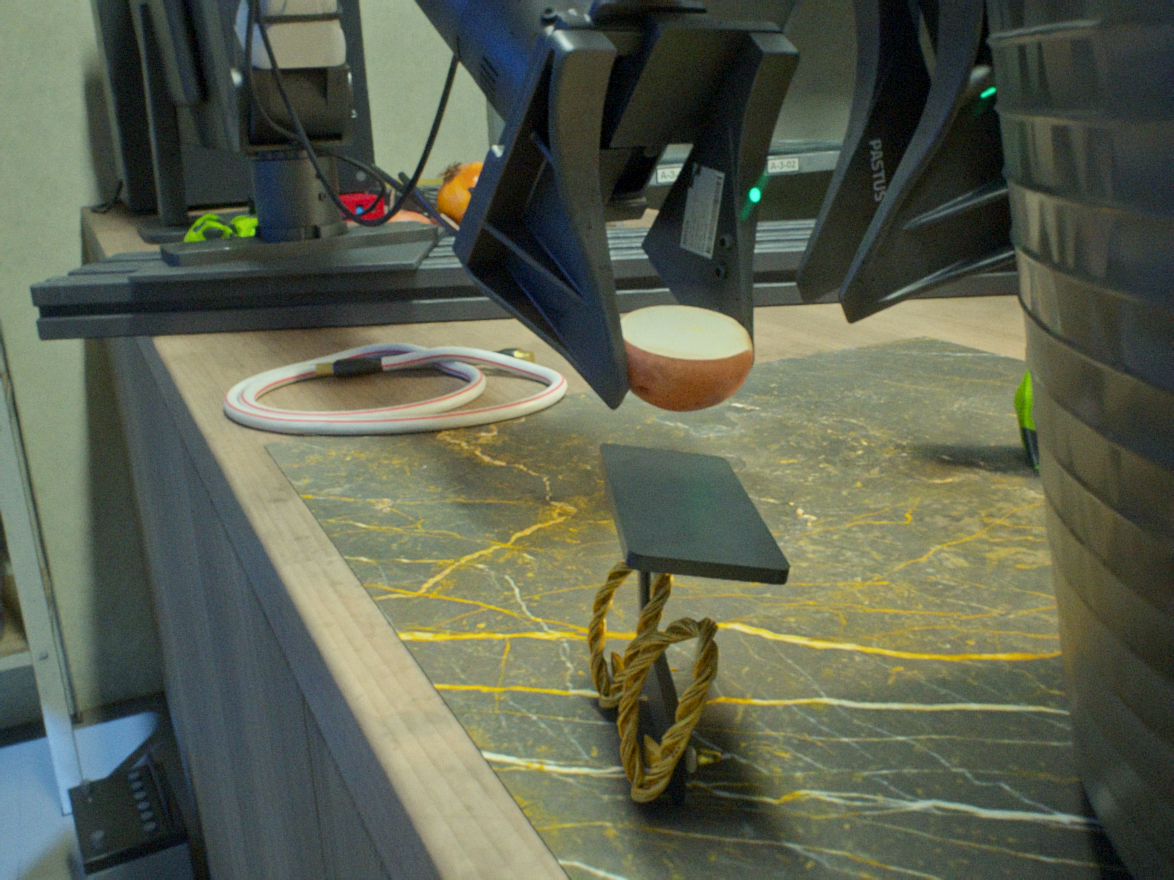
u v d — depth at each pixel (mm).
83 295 803
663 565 231
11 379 1923
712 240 439
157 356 784
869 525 411
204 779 1229
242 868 878
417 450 522
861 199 438
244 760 684
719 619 345
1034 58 175
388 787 280
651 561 231
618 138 419
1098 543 191
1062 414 196
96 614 2125
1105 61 154
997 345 668
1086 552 197
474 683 314
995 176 400
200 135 1363
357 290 804
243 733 658
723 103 425
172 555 1057
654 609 280
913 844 240
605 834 248
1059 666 308
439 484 475
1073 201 170
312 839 442
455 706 303
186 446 703
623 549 238
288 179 832
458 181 1165
